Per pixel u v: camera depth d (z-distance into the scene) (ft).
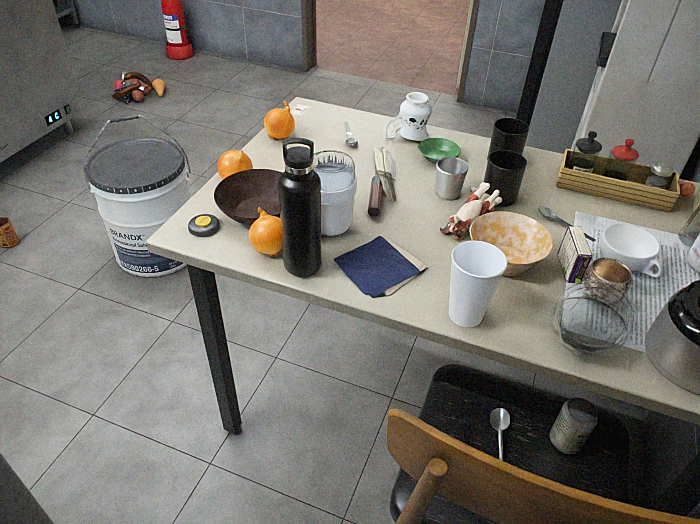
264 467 5.137
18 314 6.409
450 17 13.965
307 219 3.183
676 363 2.922
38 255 7.146
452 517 3.362
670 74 5.710
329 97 10.594
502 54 9.776
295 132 4.812
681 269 3.654
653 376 3.017
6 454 5.159
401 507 3.427
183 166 6.478
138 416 5.487
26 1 7.663
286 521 4.785
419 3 14.672
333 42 12.572
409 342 6.269
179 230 3.805
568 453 3.631
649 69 5.753
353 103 10.443
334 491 4.990
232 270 3.554
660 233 3.925
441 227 3.909
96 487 4.956
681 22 5.398
